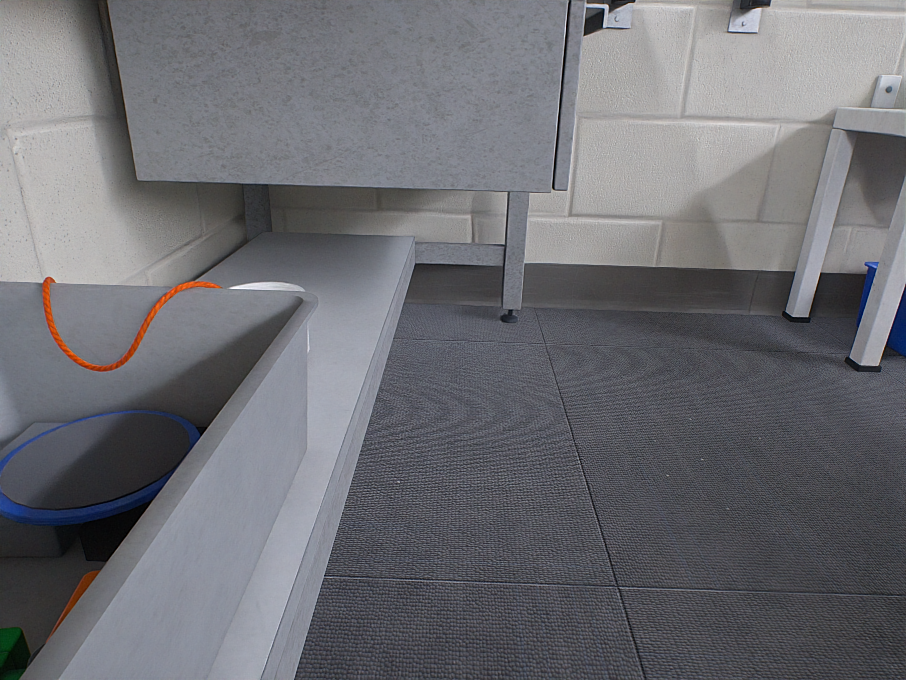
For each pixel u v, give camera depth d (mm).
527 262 1316
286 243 1107
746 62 1154
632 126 1204
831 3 1112
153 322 459
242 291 455
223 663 310
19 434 490
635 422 896
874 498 741
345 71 669
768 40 1138
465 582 598
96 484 366
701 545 656
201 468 248
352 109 685
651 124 1201
